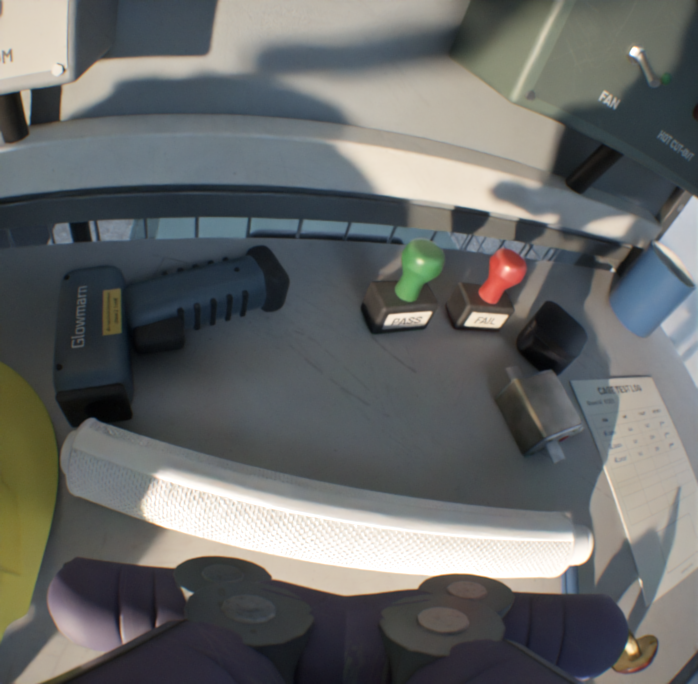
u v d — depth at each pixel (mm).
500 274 290
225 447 224
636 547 244
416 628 54
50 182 206
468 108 279
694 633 201
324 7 196
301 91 244
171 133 214
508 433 283
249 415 241
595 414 318
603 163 294
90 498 161
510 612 61
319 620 56
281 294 276
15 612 114
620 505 266
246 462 223
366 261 354
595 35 153
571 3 137
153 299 228
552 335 302
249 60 216
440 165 281
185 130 217
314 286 319
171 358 248
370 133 272
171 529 187
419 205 351
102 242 290
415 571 184
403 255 268
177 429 222
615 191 380
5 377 195
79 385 179
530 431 264
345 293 324
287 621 54
